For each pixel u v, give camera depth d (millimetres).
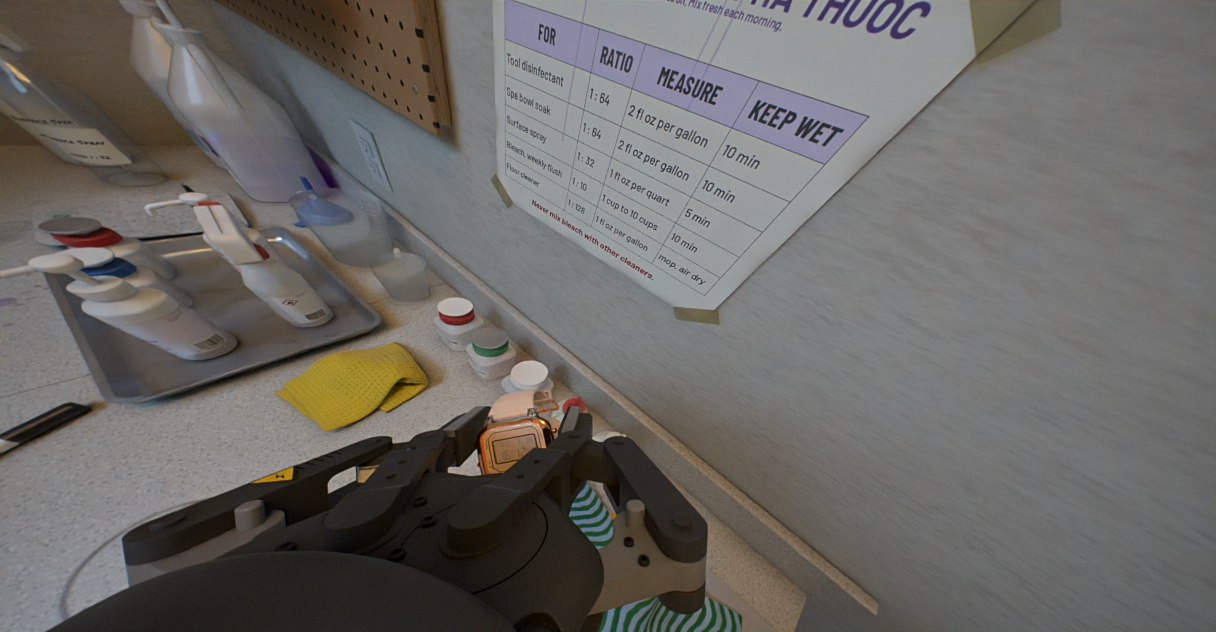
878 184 137
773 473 301
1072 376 132
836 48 121
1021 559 191
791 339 208
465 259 506
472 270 513
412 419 403
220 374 364
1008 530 186
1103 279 113
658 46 159
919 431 187
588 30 177
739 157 164
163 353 388
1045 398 142
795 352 211
